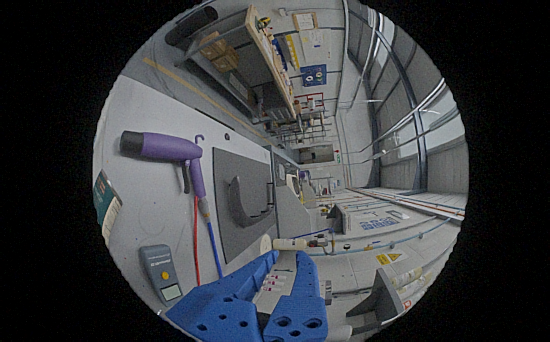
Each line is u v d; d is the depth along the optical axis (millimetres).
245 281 68
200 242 310
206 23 737
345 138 6825
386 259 625
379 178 6189
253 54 1784
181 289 183
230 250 413
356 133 6843
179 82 1119
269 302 482
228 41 1412
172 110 261
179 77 1103
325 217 1981
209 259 323
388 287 268
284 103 2370
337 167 6911
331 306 403
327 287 499
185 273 233
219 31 1173
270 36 1265
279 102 2394
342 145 6896
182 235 262
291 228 946
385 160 5772
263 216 609
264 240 695
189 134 320
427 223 822
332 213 1889
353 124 6897
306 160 10534
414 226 901
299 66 2031
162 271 161
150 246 168
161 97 223
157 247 175
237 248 453
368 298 311
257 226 633
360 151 6580
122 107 126
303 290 59
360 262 700
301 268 79
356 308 316
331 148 10662
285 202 966
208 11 658
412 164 3494
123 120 137
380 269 387
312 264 82
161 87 902
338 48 1649
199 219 325
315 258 879
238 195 457
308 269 77
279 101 2395
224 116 1999
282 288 589
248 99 2388
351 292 460
